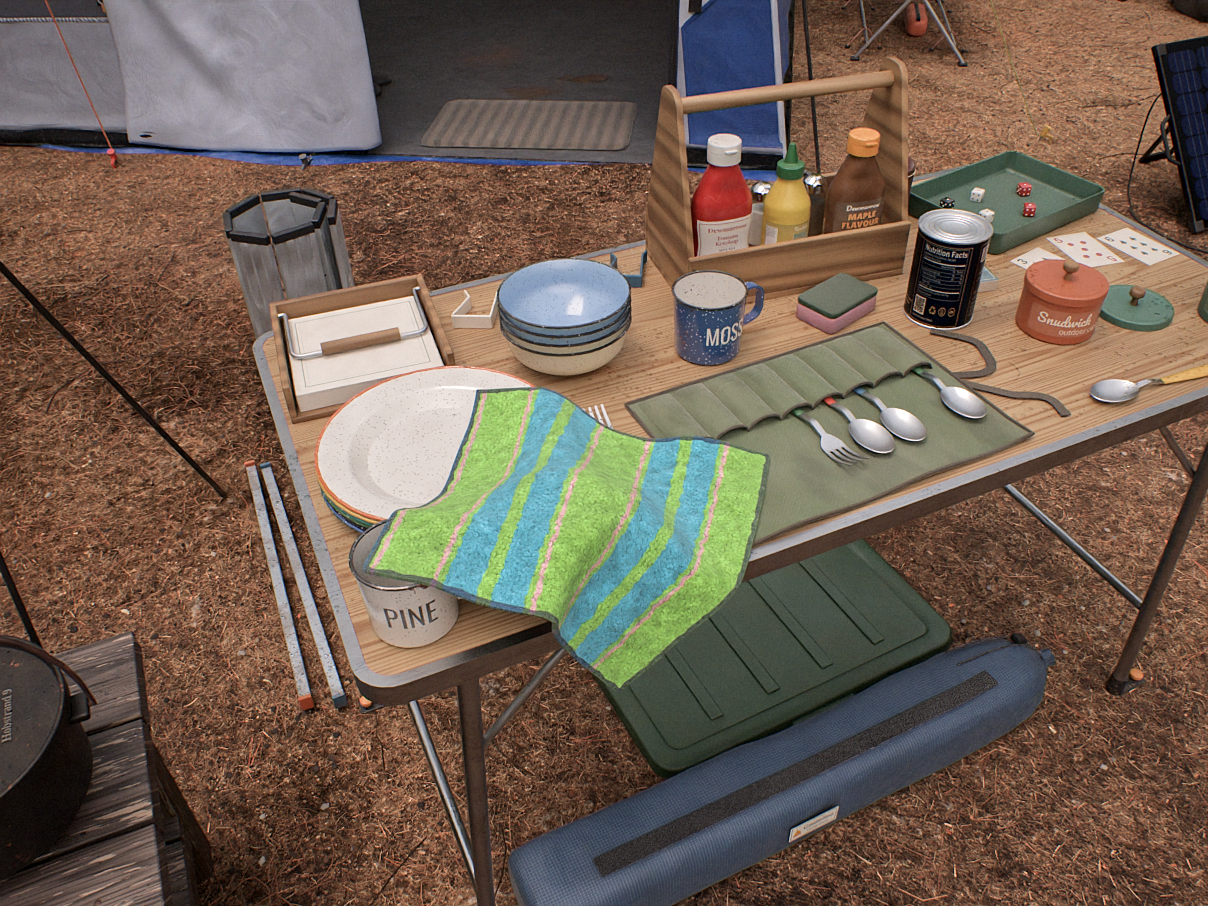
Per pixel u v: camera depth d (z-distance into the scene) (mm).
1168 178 3109
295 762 1577
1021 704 1507
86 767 983
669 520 928
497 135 3460
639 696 1638
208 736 1620
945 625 1724
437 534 840
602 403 1117
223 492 2054
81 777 969
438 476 987
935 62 3955
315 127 3318
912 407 1090
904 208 1267
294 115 3316
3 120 3539
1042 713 1609
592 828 1338
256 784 1549
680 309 1133
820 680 1652
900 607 1768
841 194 1244
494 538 840
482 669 858
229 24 3243
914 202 1424
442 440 1030
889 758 1424
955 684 1499
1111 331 1202
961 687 1492
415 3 4765
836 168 3207
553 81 3878
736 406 1088
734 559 920
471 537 839
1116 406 1088
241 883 1425
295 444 1076
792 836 1393
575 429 1012
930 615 1742
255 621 1807
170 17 3232
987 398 1105
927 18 4224
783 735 1450
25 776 875
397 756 1584
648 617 900
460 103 3706
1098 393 1102
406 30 4440
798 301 1223
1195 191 2804
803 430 1066
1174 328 1204
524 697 1007
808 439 1055
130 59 3344
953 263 1153
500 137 3446
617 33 4315
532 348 1101
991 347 1181
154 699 1678
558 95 3760
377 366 1128
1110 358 1158
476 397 1062
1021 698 1504
